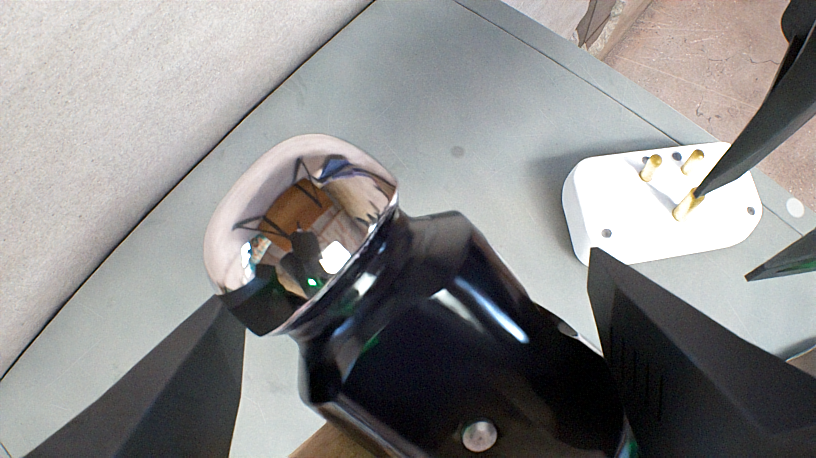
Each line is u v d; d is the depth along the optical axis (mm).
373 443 95
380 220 91
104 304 335
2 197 258
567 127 371
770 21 1315
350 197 89
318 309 90
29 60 228
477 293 91
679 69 1257
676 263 335
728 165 113
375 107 380
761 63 1264
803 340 314
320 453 107
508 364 93
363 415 91
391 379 90
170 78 313
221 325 104
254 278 87
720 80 1245
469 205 353
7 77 223
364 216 89
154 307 333
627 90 381
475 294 91
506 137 369
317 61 395
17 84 230
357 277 91
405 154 366
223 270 89
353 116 378
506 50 395
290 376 317
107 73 272
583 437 98
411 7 412
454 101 380
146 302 335
